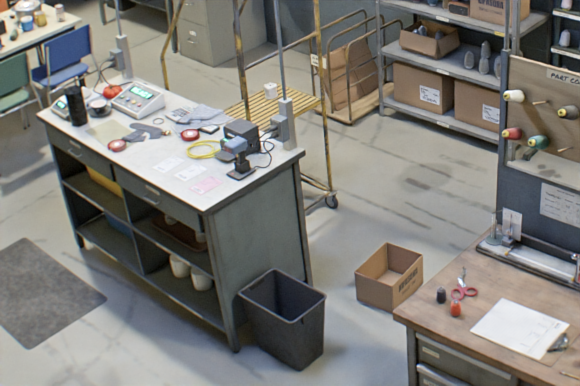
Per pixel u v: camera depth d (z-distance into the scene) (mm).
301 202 4173
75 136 4160
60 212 5087
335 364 3986
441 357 3059
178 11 4453
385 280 4577
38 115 4359
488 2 5438
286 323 3753
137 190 3937
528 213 3430
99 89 4641
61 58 5728
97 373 3822
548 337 2913
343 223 5064
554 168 5588
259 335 3991
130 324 4183
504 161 3393
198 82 6764
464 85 5792
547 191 3330
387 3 5827
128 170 3893
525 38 5844
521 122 3279
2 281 4397
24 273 4485
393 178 5508
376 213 5158
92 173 4509
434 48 5847
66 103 4373
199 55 7064
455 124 5892
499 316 3023
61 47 5688
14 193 5255
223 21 6965
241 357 4010
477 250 3377
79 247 4766
